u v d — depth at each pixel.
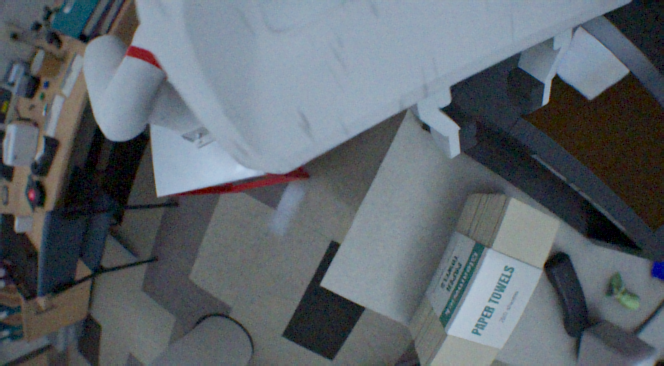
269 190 1.377
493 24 0.068
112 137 0.416
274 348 1.376
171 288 1.451
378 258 0.426
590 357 0.322
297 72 0.066
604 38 0.154
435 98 0.092
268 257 1.377
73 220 0.784
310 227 1.353
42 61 0.607
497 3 0.063
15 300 0.868
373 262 0.427
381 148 1.315
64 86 0.709
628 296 0.340
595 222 0.369
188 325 1.439
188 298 1.436
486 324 0.276
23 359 1.075
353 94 0.074
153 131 0.792
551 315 0.388
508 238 0.276
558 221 0.267
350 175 1.332
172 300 1.451
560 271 0.359
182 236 1.438
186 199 1.434
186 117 0.645
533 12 0.067
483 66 0.079
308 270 1.354
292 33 0.058
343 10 0.058
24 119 0.660
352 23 0.060
